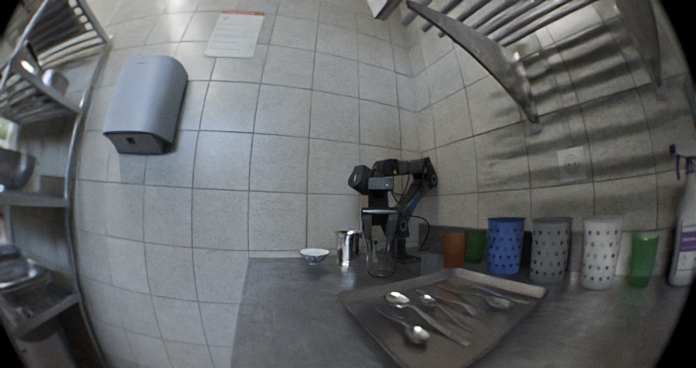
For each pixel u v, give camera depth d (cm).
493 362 13.5
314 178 75.9
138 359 38.9
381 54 93.5
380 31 95.7
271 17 75.3
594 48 18.4
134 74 41.1
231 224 64.3
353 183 59.8
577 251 26.6
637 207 12.5
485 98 59.7
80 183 40.4
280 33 76.2
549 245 28.1
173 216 57.1
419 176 82.0
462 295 32.8
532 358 11.0
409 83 97.4
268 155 71.0
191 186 60.5
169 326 49.7
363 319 28.3
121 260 46.3
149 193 54.2
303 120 76.5
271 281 44.0
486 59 34.6
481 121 62.2
